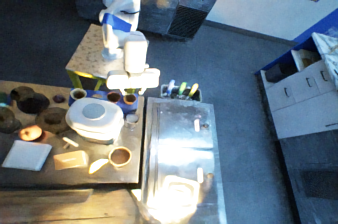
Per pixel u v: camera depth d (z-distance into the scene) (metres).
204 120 1.035
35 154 0.730
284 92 2.145
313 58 2.040
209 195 0.865
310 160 1.761
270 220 1.829
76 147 0.818
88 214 0.368
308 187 1.785
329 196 1.606
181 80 2.263
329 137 1.629
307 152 1.798
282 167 2.111
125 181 0.816
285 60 2.344
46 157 0.766
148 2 1.898
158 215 0.769
